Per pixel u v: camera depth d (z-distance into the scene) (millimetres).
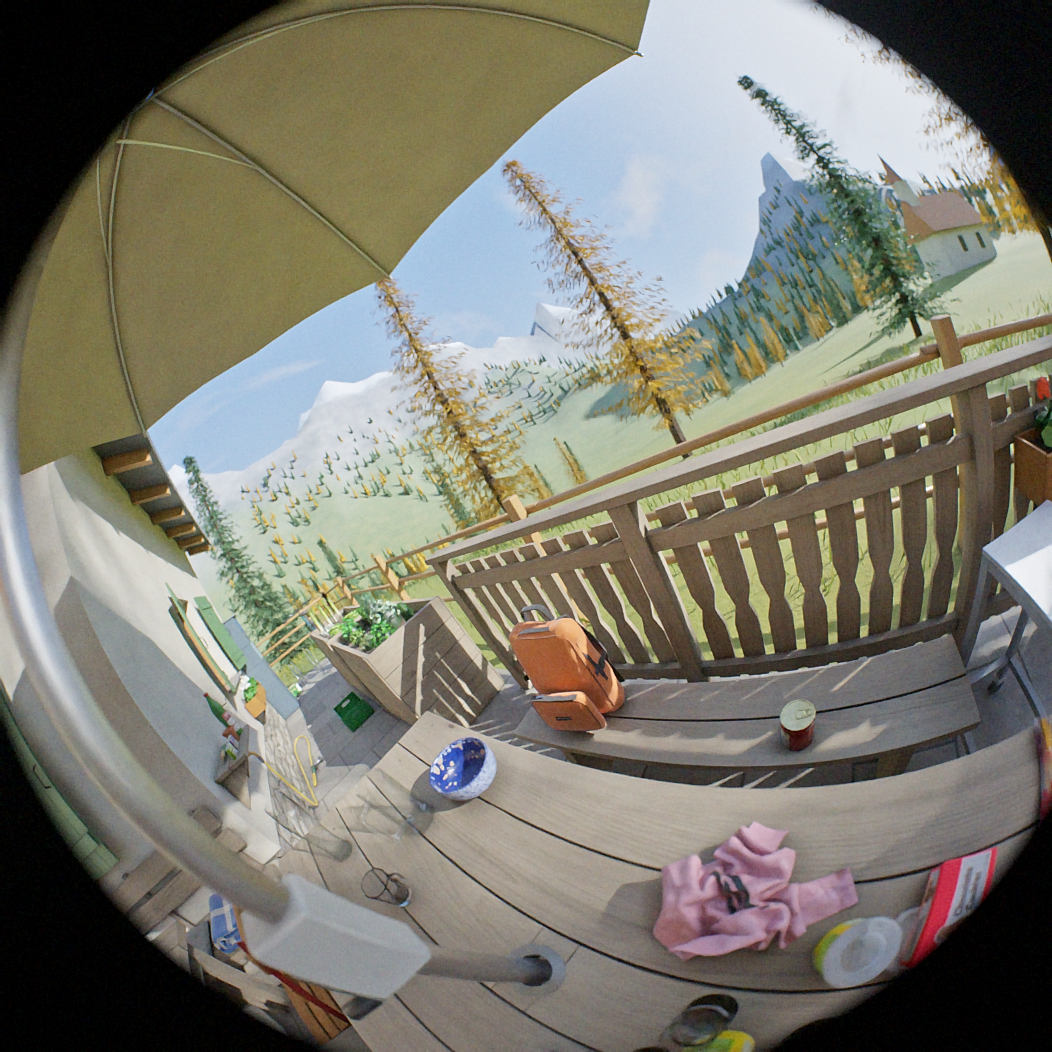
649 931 163
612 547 1091
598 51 233
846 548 704
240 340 732
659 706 849
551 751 1350
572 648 839
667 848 278
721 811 293
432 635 1810
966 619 435
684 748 672
